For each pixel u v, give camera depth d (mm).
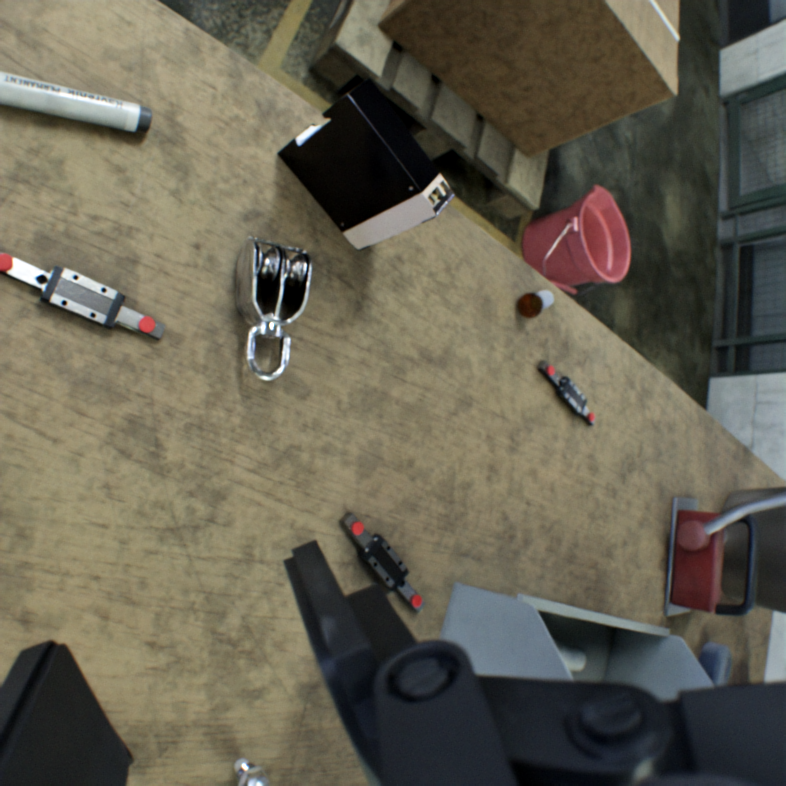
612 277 1794
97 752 85
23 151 269
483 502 461
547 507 512
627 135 2430
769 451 2409
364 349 398
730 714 51
